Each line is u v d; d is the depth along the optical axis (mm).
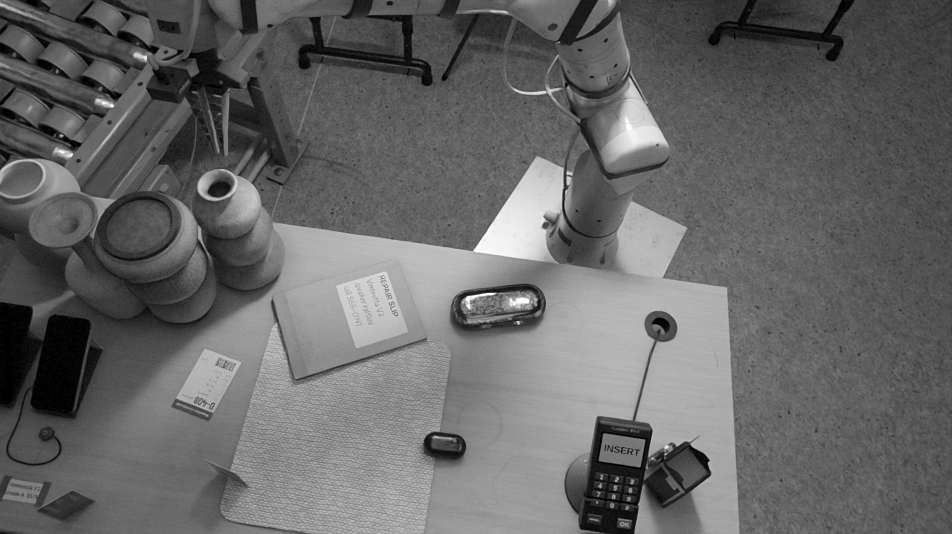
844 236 2552
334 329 1254
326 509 1121
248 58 2037
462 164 2637
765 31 2899
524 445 1187
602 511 1050
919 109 2863
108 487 1128
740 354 2313
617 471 1040
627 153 1190
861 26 3083
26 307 1184
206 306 1210
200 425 1181
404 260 1348
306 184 2565
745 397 2242
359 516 1118
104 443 1161
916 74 2957
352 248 1356
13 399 1172
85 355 1176
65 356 1173
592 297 1327
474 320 1263
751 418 2210
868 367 2309
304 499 1127
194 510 1116
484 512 1133
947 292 2457
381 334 1254
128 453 1154
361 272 1320
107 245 1021
